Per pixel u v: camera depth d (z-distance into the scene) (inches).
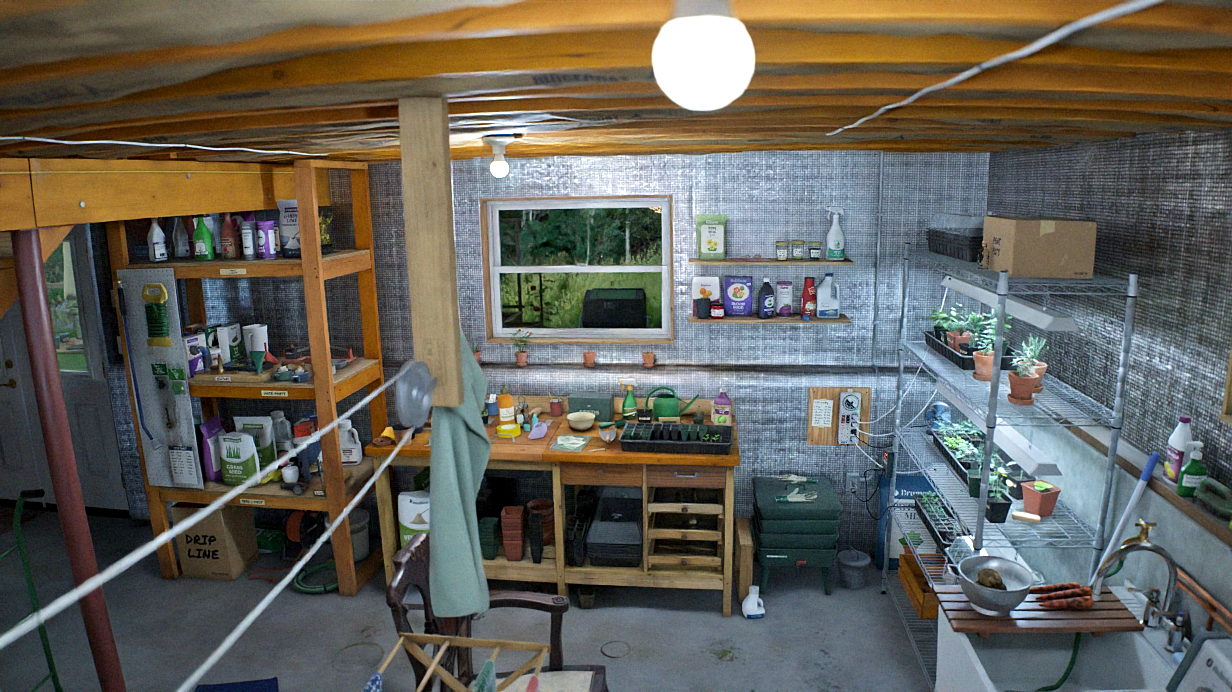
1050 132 95.94
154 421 148.43
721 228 155.05
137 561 164.47
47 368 92.59
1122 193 98.67
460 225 166.22
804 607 145.36
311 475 158.06
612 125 91.24
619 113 71.97
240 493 149.75
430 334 58.38
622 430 143.83
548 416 161.58
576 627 140.50
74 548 97.47
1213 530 72.53
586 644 134.98
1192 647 62.26
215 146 97.84
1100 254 105.33
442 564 64.00
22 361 183.00
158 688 119.79
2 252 94.39
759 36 42.62
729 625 140.07
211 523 154.28
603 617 143.79
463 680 94.86
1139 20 29.36
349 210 168.50
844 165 153.70
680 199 159.32
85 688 118.40
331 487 146.56
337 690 121.41
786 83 54.19
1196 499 77.16
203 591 152.26
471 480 63.86
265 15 27.38
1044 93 56.98
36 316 90.88
